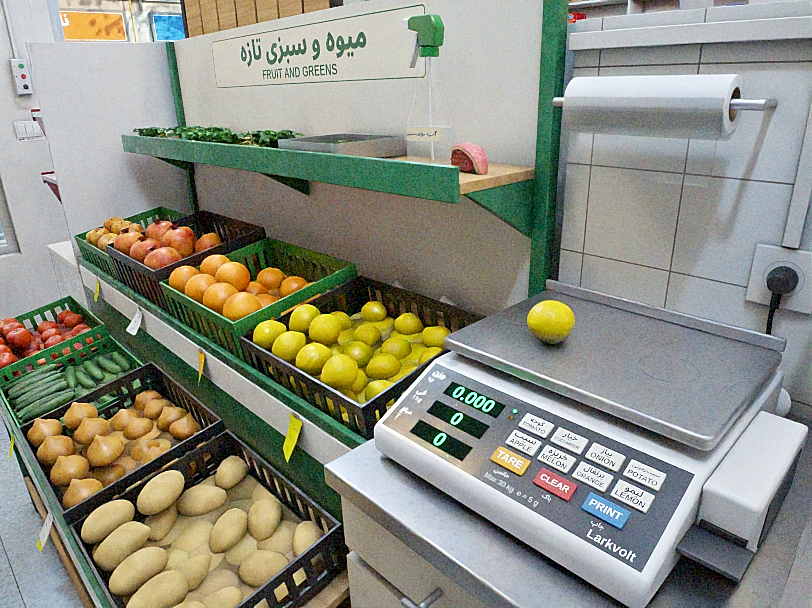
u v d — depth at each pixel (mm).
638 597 474
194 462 1068
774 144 708
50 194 3024
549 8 849
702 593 508
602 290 950
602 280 945
